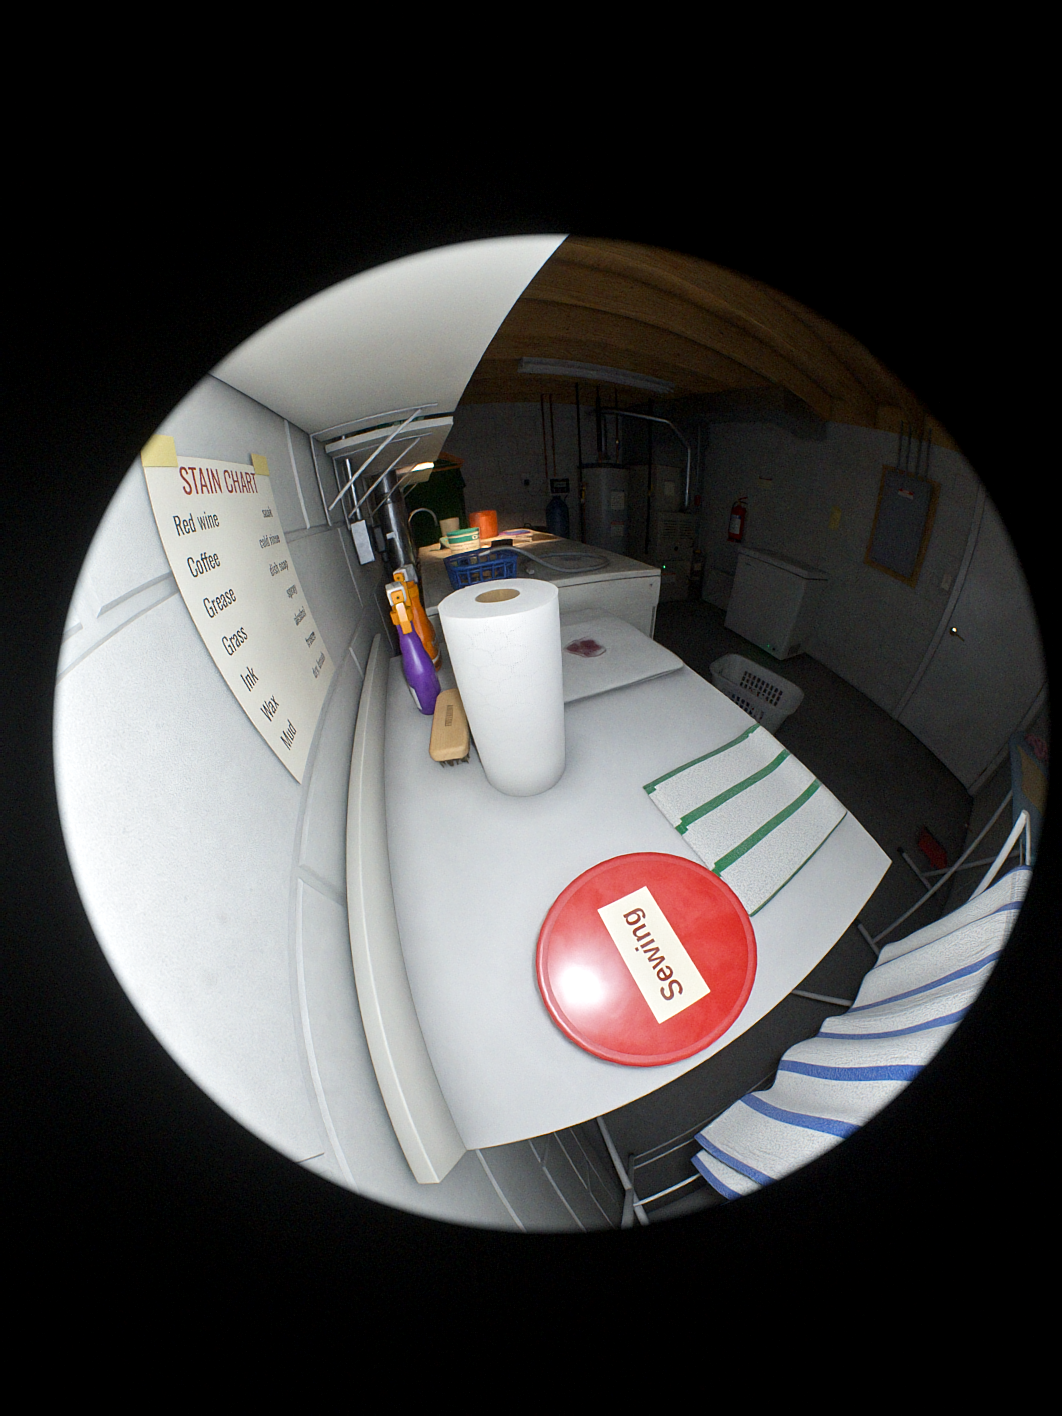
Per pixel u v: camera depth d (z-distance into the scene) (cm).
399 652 98.2
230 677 14.4
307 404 17.5
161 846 6.4
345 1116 6.7
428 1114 10.9
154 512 5.2
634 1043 14.0
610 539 269.8
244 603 16.4
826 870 26.4
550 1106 14.0
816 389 85.7
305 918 15.7
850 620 182.2
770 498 202.1
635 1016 15.5
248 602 17.0
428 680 47.0
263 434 14.9
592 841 33.4
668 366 122.5
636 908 21.5
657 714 48.3
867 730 158.8
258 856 13.5
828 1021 16.6
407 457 64.6
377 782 37.6
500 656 24.9
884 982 15.1
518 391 165.1
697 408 153.2
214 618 12.6
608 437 238.6
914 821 102.1
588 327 76.9
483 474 231.6
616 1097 14.3
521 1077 16.1
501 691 27.3
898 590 130.3
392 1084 11.1
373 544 60.3
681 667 55.5
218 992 5.8
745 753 39.9
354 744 36.7
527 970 23.6
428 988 21.9
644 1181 27.3
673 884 22.6
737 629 253.5
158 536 6.3
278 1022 8.1
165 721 8.2
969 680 91.9
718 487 248.7
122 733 5.2
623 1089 14.8
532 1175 13.9
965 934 7.9
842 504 142.1
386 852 32.0
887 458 84.6
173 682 9.0
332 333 7.5
